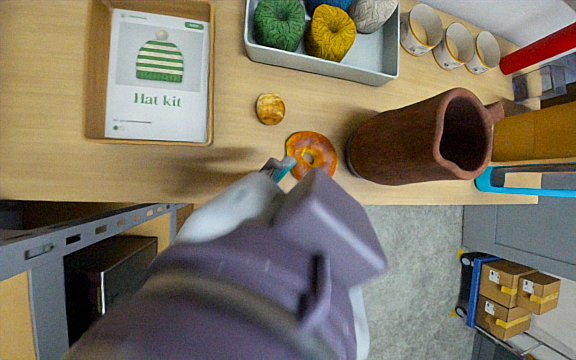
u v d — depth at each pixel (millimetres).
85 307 505
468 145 208
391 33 320
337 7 265
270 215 59
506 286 1206
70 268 337
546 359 1139
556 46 328
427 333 1480
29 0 222
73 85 240
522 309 1219
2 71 218
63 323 223
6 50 218
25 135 228
